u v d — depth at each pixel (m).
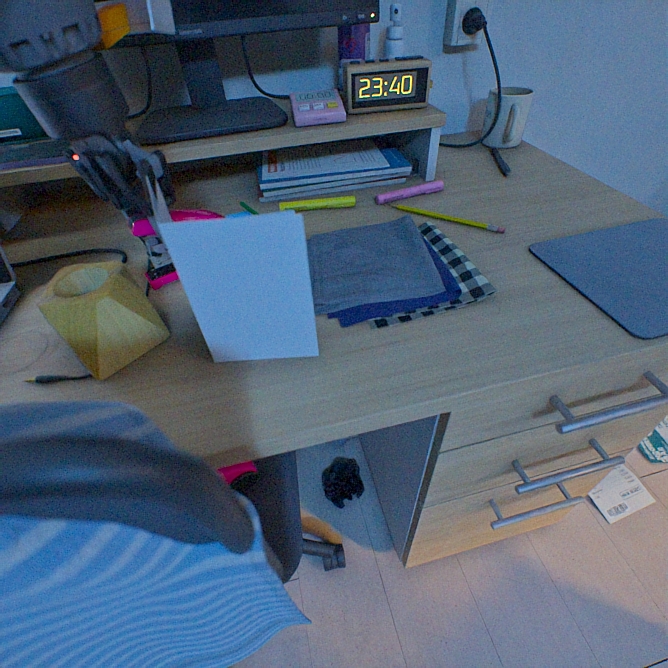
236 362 0.367
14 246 0.557
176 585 0.240
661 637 0.751
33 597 0.166
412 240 0.466
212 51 0.568
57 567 0.161
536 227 0.519
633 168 1.010
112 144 0.333
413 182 0.644
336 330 0.392
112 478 0.129
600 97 0.853
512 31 0.721
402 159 0.642
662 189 1.085
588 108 0.864
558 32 0.741
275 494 0.543
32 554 0.155
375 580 0.851
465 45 0.719
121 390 0.349
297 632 0.790
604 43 0.775
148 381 0.355
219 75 0.590
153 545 0.203
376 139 0.729
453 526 0.694
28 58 0.269
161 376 0.359
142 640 0.305
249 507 0.232
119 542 0.182
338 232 0.513
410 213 0.565
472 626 0.782
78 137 0.318
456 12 0.649
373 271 0.434
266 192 0.599
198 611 0.272
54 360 0.381
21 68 0.274
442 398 0.325
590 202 0.563
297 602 0.828
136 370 0.366
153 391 0.346
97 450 0.130
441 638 0.771
